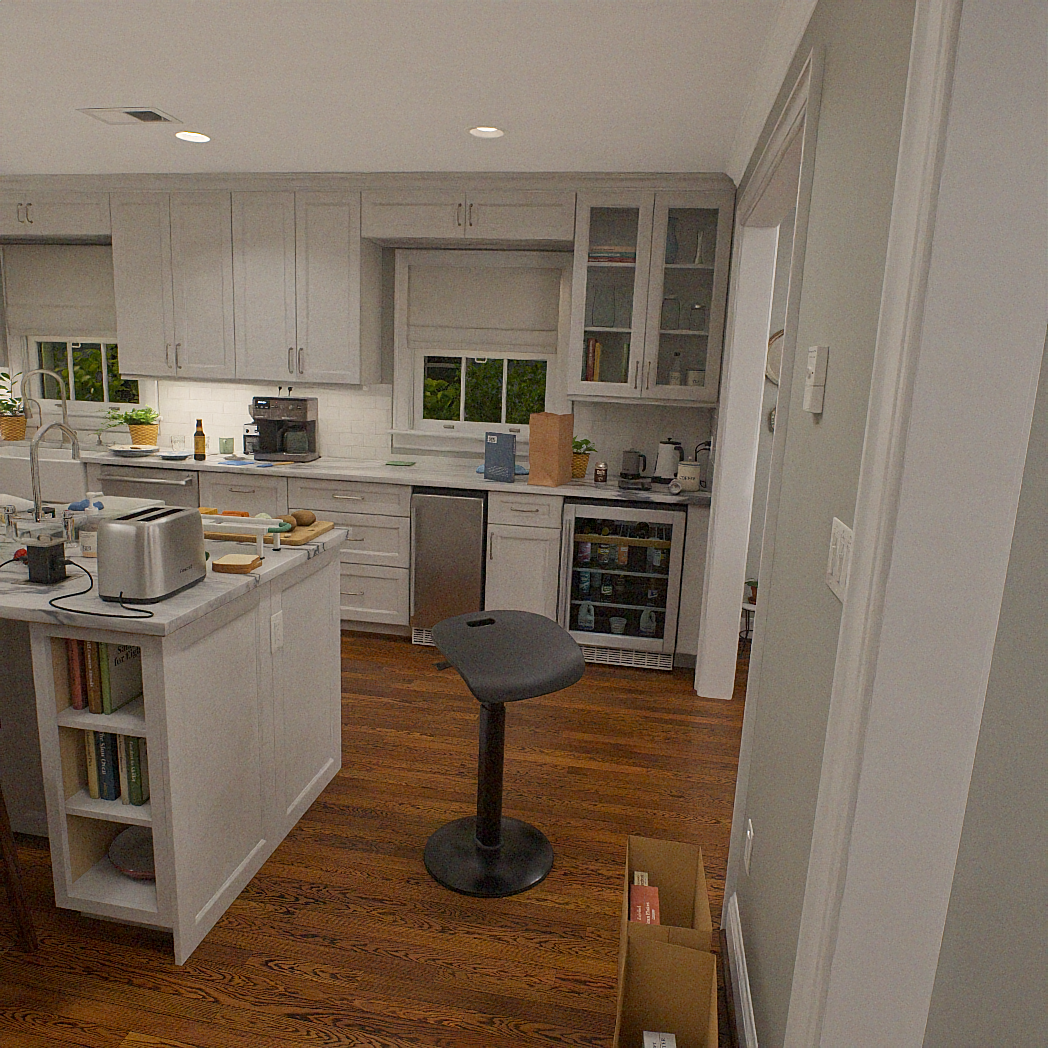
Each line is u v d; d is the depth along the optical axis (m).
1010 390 0.910
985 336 0.904
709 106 2.766
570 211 3.847
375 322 4.359
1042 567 0.967
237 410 4.701
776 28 2.083
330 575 2.643
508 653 2.182
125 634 1.738
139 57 2.510
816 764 1.277
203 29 2.276
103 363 4.842
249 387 4.660
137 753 1.880
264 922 2.054
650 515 3.729
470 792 2.731
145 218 4.247
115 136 3.455
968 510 0.943
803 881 1.302
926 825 1.025
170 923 1.871
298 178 4.032
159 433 4.830
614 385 3.969
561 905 2.172
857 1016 1.093
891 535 0.969
